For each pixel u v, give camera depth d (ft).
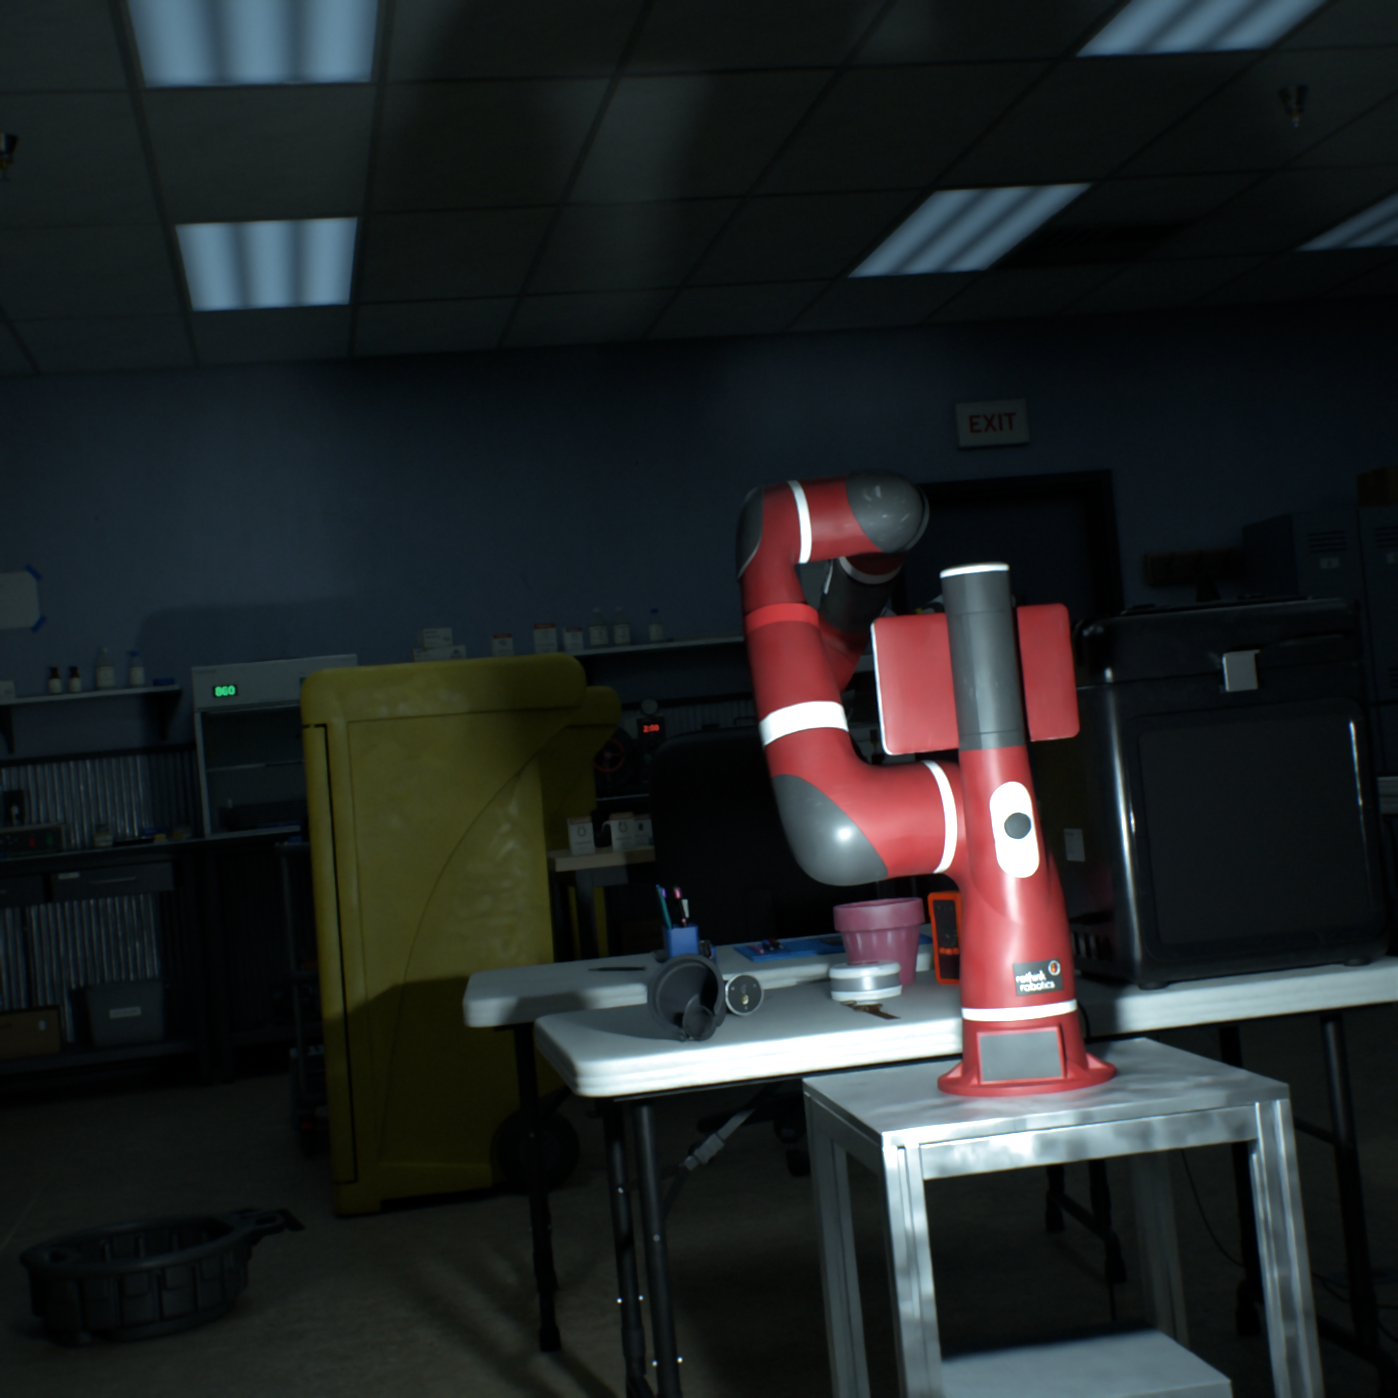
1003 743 8.291
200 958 26.195
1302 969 9.972
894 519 8.832
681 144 20.697
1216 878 9.684
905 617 8.406
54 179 19.959
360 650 28.895
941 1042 9.372
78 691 27.769
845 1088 8.617
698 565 29.842
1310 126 22.382
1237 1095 7.726
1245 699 9.756
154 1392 12.427
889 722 8.357
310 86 17.982
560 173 21.274
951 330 30.716
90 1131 23.322
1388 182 25.144
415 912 17.192
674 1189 9.977
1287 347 31.691
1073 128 21.529
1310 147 23.142
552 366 29.585
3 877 27.332
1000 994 8.187
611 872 20.978
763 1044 9.238
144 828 27.627
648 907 29.412
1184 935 9.645
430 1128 17.192
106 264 23.102
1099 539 31.016
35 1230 17.860
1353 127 22.599
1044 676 8.556
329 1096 16.994
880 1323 12.314
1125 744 9.616
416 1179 17.046
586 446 29.622
